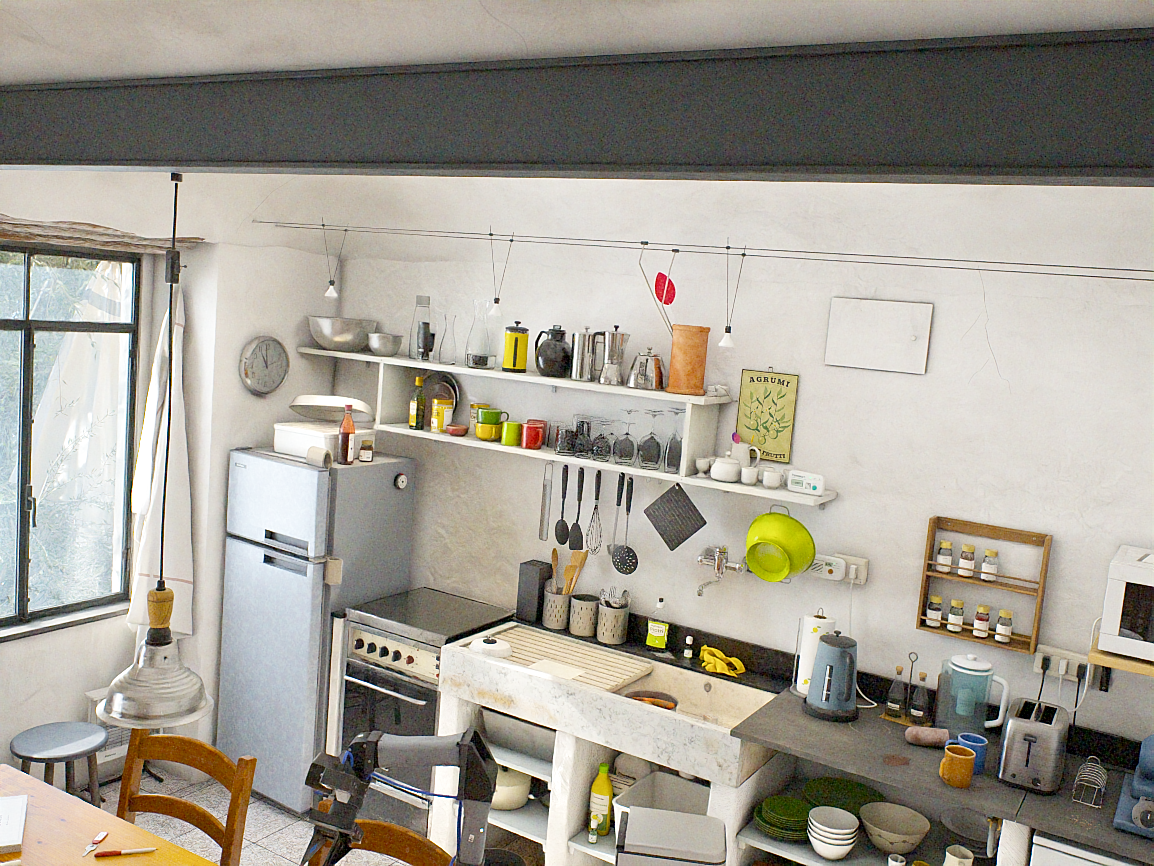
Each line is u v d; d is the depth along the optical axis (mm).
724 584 3877
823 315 3623
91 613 4319
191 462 4368
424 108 1640
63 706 4256
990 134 1234
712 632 3912
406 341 4607
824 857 3208
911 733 3218
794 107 1349
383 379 4380
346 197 4435
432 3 1553
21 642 4071
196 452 4348
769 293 3721
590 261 4092
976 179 1267
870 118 1302
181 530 4324
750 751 3326
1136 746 3168
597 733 3511
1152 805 2713
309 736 4166
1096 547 3216
